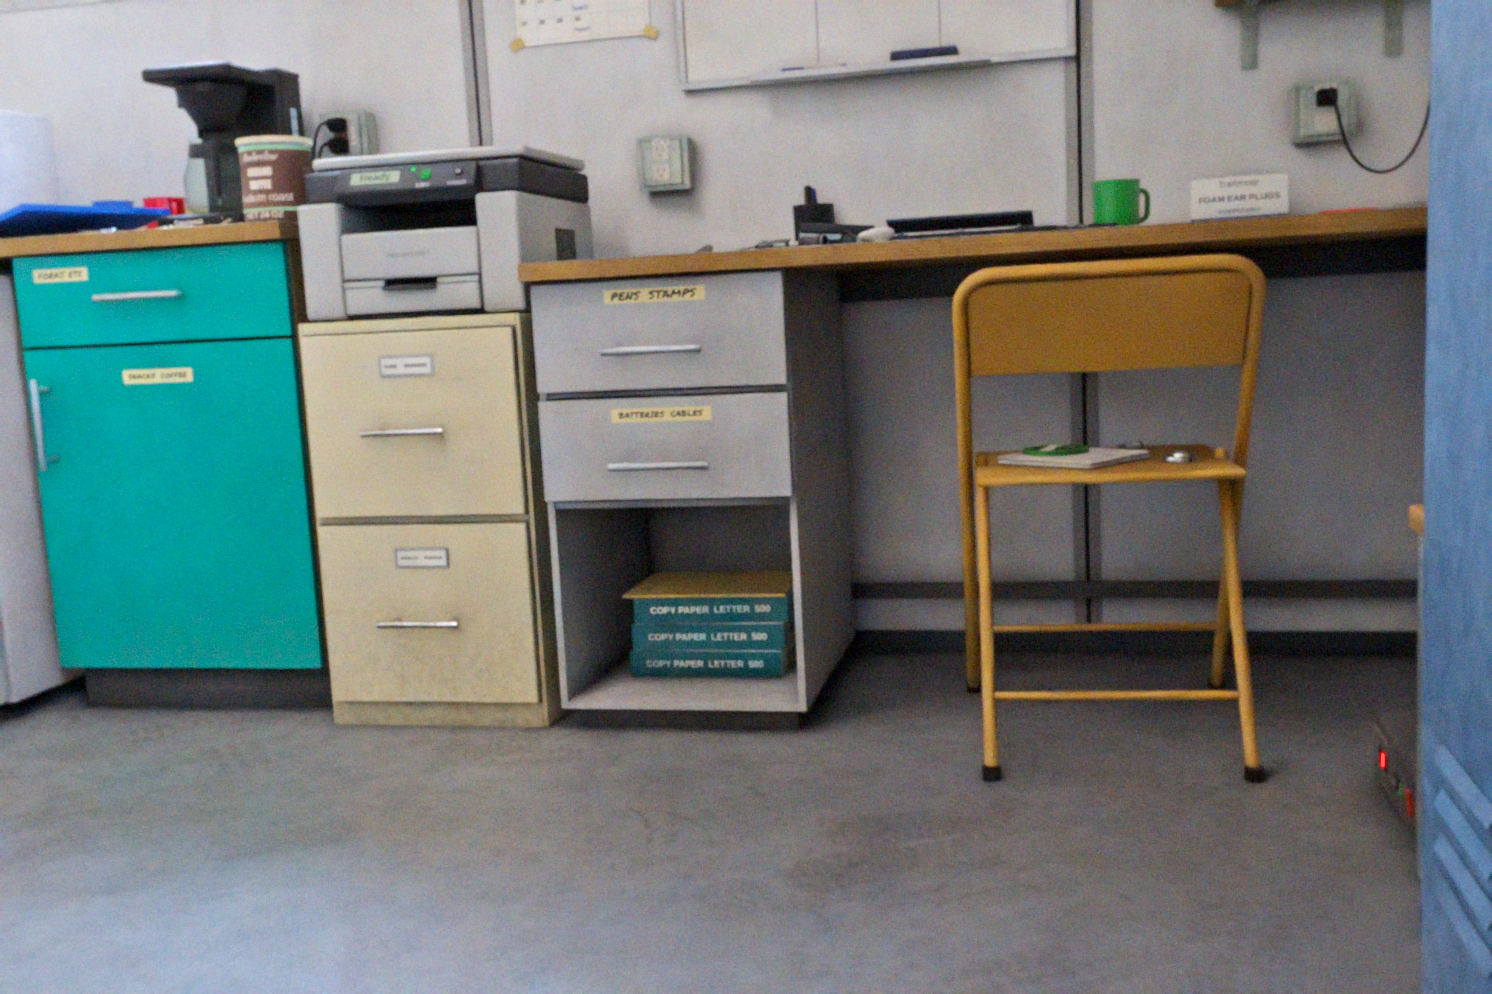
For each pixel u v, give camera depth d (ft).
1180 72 8.801
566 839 6.547
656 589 8.741
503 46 9.721
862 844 6.301
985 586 7.400
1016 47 8.944
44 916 6.011
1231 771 7.004
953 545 9.511
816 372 8.428
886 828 6.476
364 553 8.393
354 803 7.199
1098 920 5.432
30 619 9.254
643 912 5.710
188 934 5.746
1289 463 8.974
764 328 7.602
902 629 9.667
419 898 5.970
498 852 6.433
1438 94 3.611
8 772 8.048
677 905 5.760
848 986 5.010
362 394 8.255
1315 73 8.637
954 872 5.946
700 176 9.545
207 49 10.201
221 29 10.156
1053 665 9.136
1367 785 6.726
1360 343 8.788
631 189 9.661
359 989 5.187
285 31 10.052
